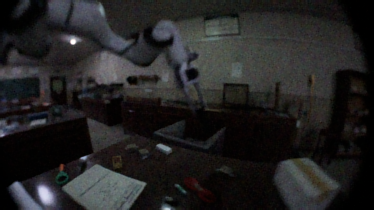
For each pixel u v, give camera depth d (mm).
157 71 3177
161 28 345
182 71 409
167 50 405
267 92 2076
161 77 3144
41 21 140
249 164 510
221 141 1398
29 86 3986
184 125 1817
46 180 276
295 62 1712
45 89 4985
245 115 1628
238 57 2241
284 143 1390
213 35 2377
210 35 2406
